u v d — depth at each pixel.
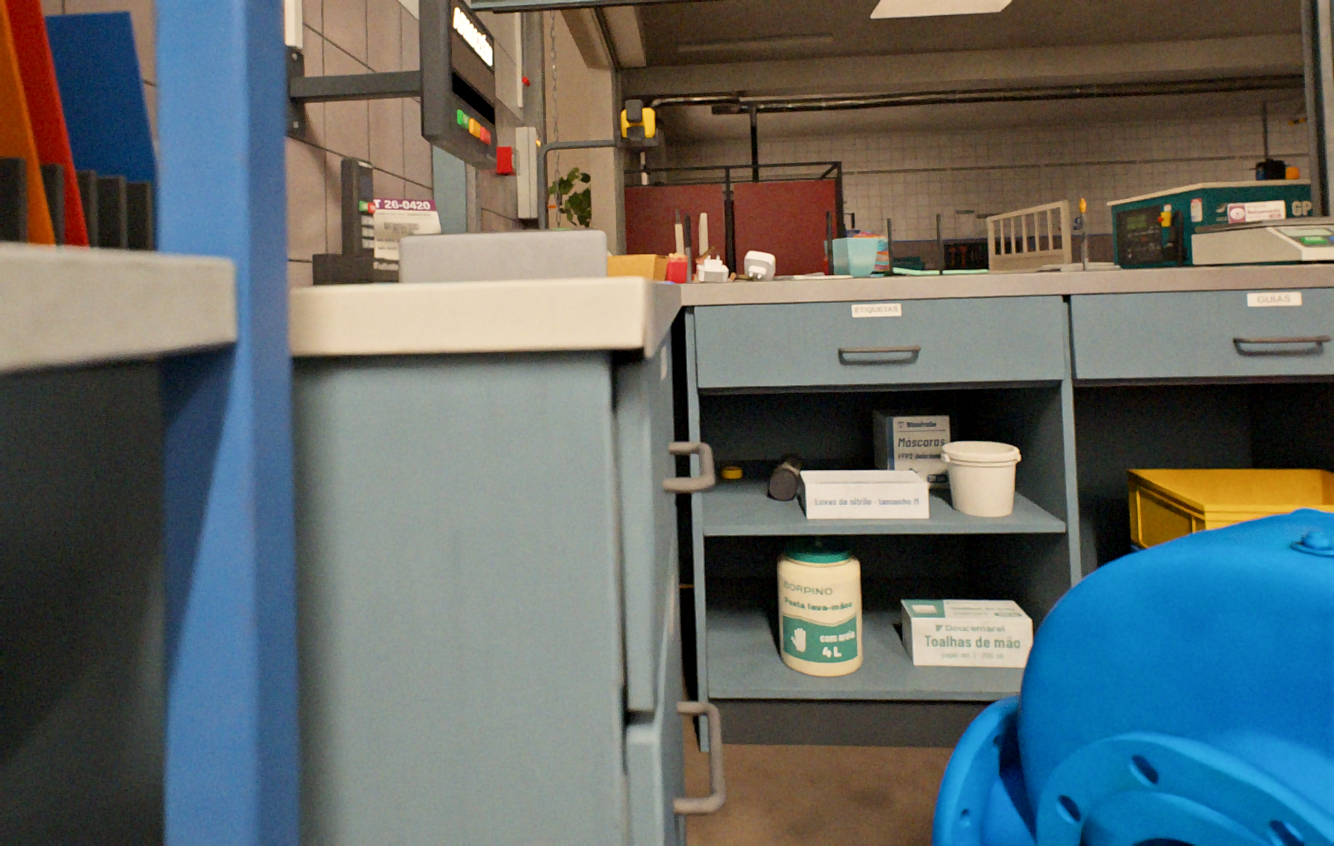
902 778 1.495
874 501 1.630
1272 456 2.044
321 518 0.431
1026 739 0.912
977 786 0.973
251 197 0.311
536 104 3.197
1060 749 0.875
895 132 13.854
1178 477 1.868
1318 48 1.902
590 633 0.418
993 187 13.734
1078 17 7.968
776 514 1.684
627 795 0.449
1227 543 0.765
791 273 7.344
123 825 0.436
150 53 0.969
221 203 0.306
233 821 0.299
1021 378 1.548
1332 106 1.861
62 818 0.438
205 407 0.305
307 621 0.430
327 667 0.429
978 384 1.583
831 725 1.608
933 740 1.591
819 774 1.515
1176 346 1.527
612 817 0.414
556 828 0.417
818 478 1.699
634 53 6.732
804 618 1.653
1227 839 0.609
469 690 0.422
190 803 0.301
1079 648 0.856
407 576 0.427
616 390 0.444
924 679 1.617
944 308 1.564
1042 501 1.665
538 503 0.422
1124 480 2.143
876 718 1.601
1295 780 0.678
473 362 0.427
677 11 7.474
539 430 0.423
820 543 1.718
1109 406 2.151
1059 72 8.953
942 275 1.586
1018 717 0.926
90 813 0.437
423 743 0.423
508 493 0.423
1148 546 1.804
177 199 0.308
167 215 0.308
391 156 1.754
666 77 9.311
